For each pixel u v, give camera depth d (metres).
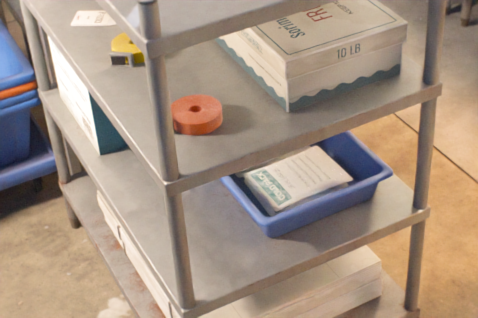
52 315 2.407
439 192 2.722
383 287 2.173
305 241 1.856
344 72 1.684
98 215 2.454
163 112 1.444
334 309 2.092
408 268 2.034
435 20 1.637
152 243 1.879
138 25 1.401
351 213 1.917
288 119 1.657
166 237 1.891
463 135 2.948
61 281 2.510
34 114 3.200
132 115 1.698
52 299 2.456
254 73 1.759
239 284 1.768
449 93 3.151
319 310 2.068
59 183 2.593
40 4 2.095
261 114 1.675
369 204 1.937
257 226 1.902
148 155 1.593
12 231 2.695
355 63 1.685
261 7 1.426
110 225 2.394
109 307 2.420
